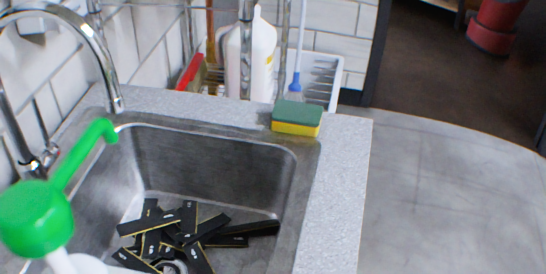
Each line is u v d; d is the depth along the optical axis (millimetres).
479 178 2067
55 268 277
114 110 549
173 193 992
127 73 1137
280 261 667
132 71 1162
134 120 876
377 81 2552
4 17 459
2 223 227
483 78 2665
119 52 1068
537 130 2361
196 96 924
